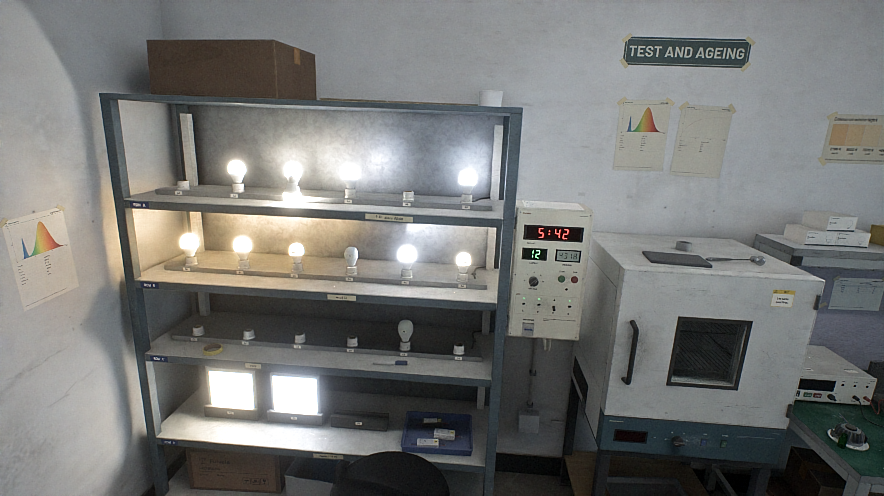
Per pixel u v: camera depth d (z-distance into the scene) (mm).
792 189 1962
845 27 1799
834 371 1798
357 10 1922
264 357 1864
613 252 1715
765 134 1917
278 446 1932
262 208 1671
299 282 1818
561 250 1632
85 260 1669
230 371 2062
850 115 1873
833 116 1879
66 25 1540
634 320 1560
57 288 1559
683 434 1650
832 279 1988
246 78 1613
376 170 2054
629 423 1656
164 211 2083
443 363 1870
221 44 1599
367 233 2130
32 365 1486
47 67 1481
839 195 1953
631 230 2058
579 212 1594
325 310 2243
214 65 1622
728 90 1887
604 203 2038
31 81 1431
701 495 2067
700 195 1998
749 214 2001
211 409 2093
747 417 1615
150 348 1895
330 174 2075
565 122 1967
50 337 1545
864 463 1471
